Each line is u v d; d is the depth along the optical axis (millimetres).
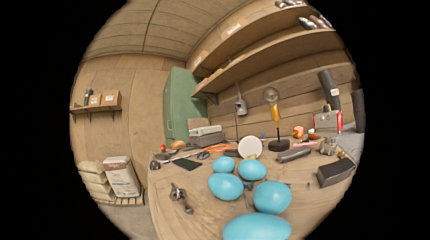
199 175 244
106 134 563
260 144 293
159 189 145
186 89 1046
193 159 415
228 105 907
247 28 427
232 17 696
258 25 369
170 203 103
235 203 108
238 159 342
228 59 883
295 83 413
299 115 419
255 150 300
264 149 386
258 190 90
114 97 615
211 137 716
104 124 551
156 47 1168
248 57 444
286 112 494
